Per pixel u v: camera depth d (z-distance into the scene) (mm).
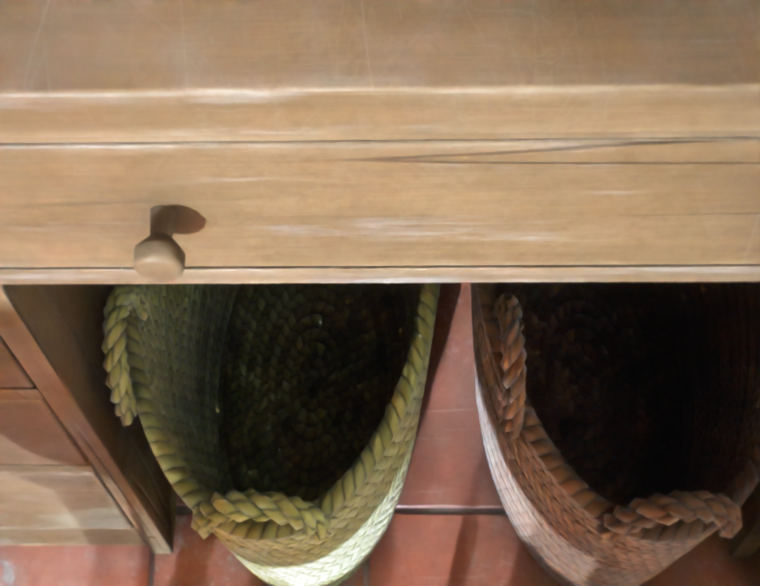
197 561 1317
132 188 667
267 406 1359
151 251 663
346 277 754
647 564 1055
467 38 566
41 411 959
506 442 1098
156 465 1236
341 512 985
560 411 1344
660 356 1362
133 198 676
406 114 573
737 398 1130
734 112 568
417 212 684
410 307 1309
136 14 578
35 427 990
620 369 1358
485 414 1206
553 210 680
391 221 693
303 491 1323
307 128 584
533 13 569
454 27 568
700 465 1220
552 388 1354
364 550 1241
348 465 1331
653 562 1045
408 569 1305
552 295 1395
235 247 723
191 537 1326
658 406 1341
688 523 949
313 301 1403
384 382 1364
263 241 716
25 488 1130
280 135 620
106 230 707
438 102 564
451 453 1349
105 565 1320
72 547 1328
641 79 555
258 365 1377
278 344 1385
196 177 656
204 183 661
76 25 577
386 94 560
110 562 1321
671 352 1363
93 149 634
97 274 755
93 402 995
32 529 1247
